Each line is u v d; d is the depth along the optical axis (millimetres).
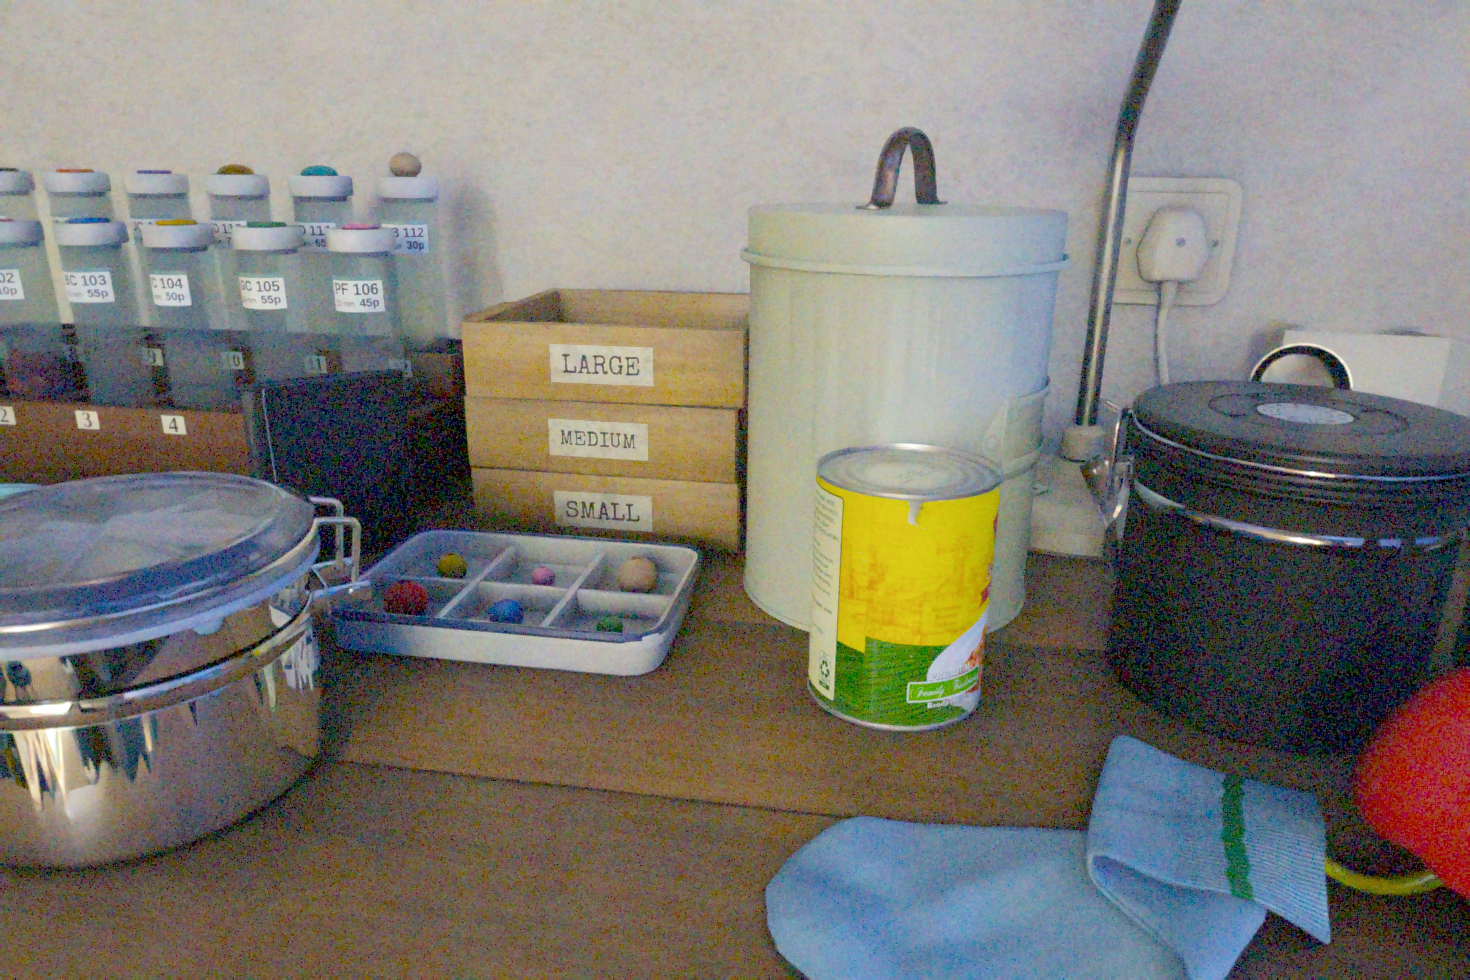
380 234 614
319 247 684
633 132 734
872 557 384
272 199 797
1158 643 417
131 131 798
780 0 690
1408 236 672
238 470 656
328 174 680
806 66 700
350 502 565
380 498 577
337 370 696
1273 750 395
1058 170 695
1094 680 447
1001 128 692
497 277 787
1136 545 427
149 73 780
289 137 778
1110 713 420
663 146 734
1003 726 410
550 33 721
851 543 388
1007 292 432
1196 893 303
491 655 452
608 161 744
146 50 775
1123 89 672
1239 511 377
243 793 339
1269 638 383
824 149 716
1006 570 488
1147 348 723
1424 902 314
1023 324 444
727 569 565
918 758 387
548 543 548
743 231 744
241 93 773
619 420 571
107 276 651
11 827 311
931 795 364
